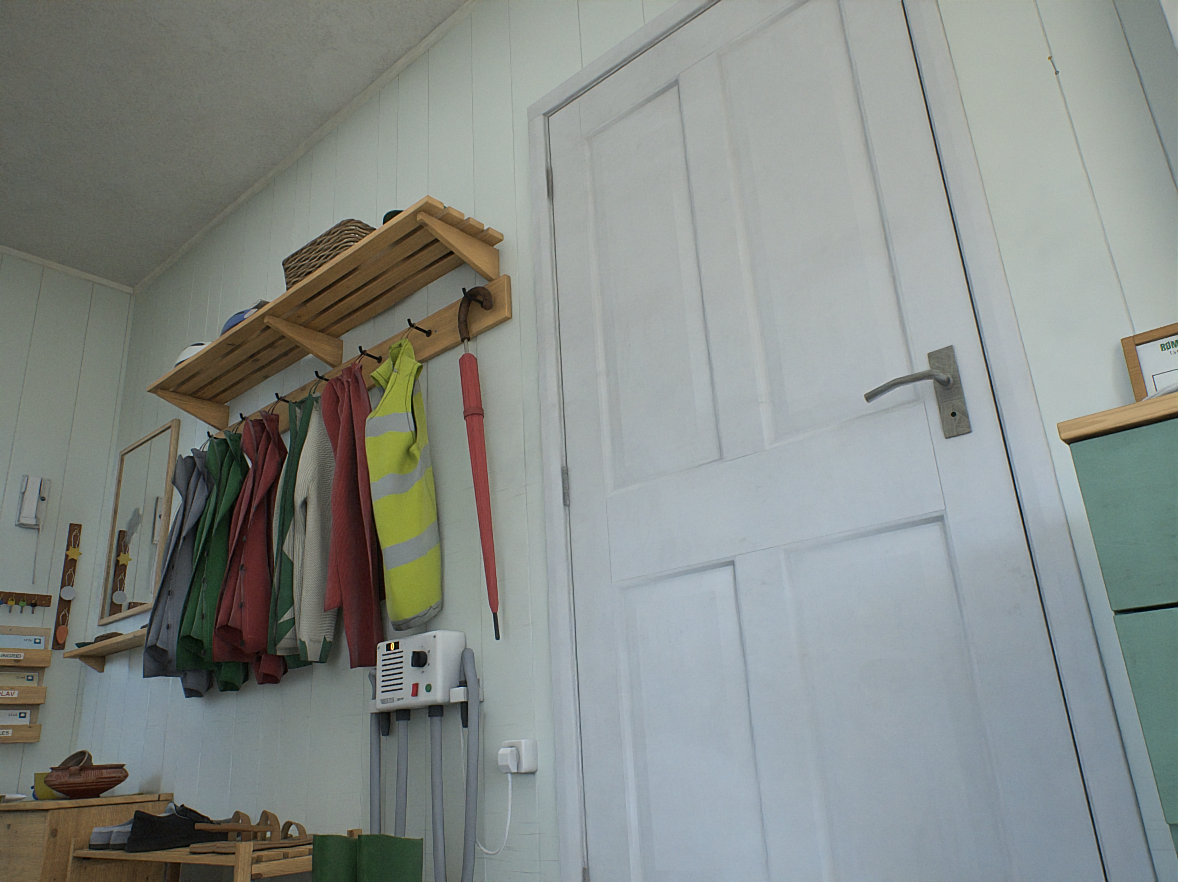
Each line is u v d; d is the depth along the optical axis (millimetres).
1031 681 1242
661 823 1596
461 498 2166
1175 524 836
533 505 1991
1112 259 1292
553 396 2009
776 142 1762
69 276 3844
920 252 1498
